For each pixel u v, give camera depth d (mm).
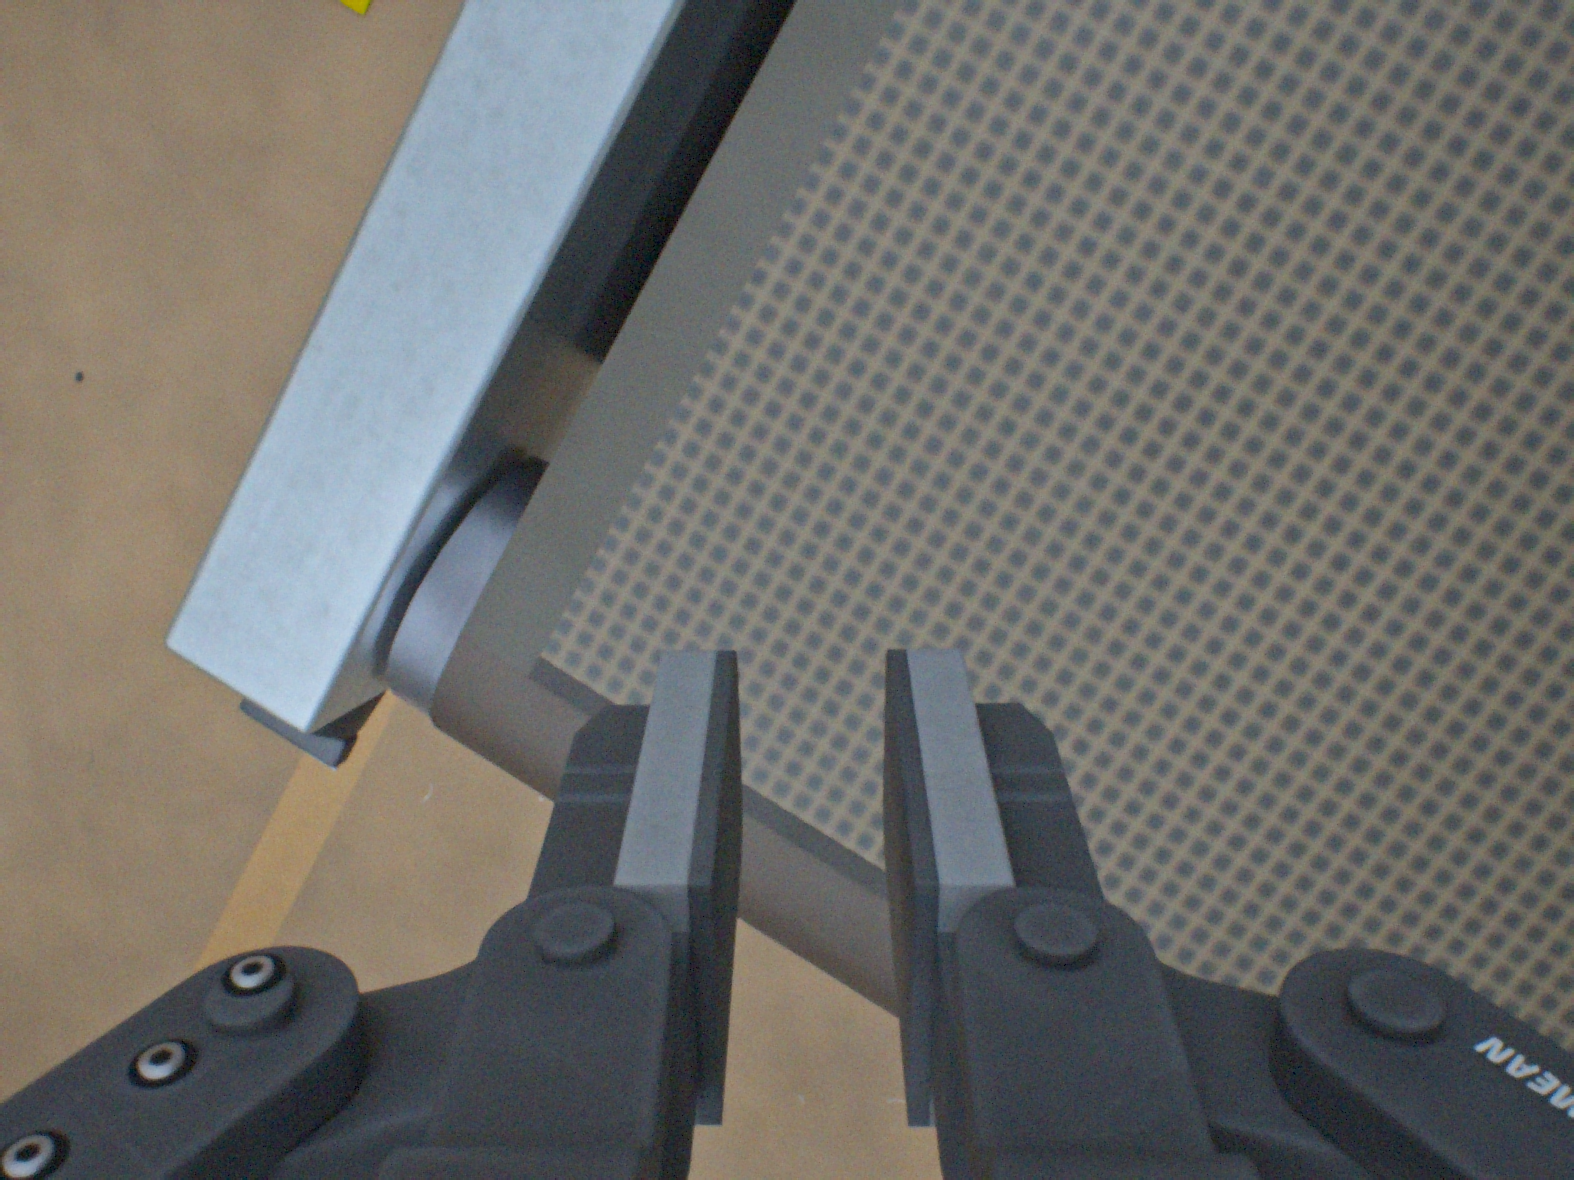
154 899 1366
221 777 1328
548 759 338
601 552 320
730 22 319
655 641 322
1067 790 107
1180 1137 69
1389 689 296
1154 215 286
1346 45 274
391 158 299
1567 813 295
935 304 297
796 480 309
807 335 303
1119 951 82
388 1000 87
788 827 325
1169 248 287
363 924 1332
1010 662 309
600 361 384
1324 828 304
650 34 285
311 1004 80
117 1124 72
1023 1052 75
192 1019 79
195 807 1339
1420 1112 71
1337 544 292
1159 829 310
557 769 339
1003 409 299
